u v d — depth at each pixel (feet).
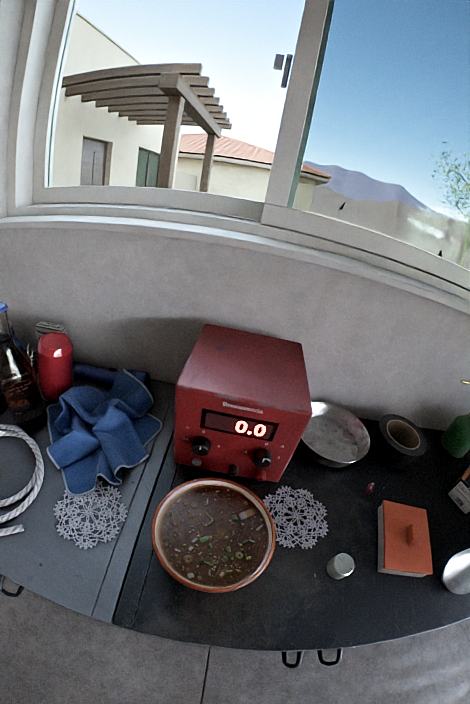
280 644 0.722
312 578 0.971
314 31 0.789
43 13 0.654
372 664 2.079
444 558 1.023
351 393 1.826
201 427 1.161
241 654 2.279
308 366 1.741
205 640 0.713
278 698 1.770
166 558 0.860
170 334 1.714
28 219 1.335
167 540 0.920
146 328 1.706
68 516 1.011
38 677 1.400
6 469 1.089
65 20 0.769
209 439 1.202
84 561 0.870
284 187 1.366
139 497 1.182
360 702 1.619
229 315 1.603
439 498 1.365
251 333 1.508
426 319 1.460
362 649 2.297
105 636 2.159
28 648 1.655
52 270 1.526
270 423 1.100
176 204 1.615
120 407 1.489
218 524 1.014
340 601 0.880
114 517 1.065
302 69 0.954
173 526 0.973
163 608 0.794
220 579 0.828
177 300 1.580
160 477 1.296
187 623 0.761
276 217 1.468
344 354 1.663
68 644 1.911
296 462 1.514
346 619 0.808
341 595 0.903
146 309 1.631
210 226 1.511
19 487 1.040
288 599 0.887
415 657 2.043
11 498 0.955
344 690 1.803
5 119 1.048
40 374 1.386
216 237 1.298
